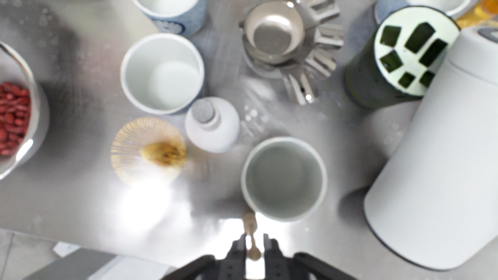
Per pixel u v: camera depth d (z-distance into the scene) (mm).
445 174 178
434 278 294
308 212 237
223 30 318
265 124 308
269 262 149
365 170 304
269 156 295
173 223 297
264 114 309
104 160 303
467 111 156
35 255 1077
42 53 314
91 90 310
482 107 149
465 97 156
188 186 301
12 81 295
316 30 260
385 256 296
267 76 290
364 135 308
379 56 229
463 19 303
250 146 306
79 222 296
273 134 307
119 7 320
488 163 156
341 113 310
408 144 207
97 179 301
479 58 146
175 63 300
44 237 294
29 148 254
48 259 1076
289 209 263
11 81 296
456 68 162
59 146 304
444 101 170
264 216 235
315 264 154
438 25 232
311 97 257
